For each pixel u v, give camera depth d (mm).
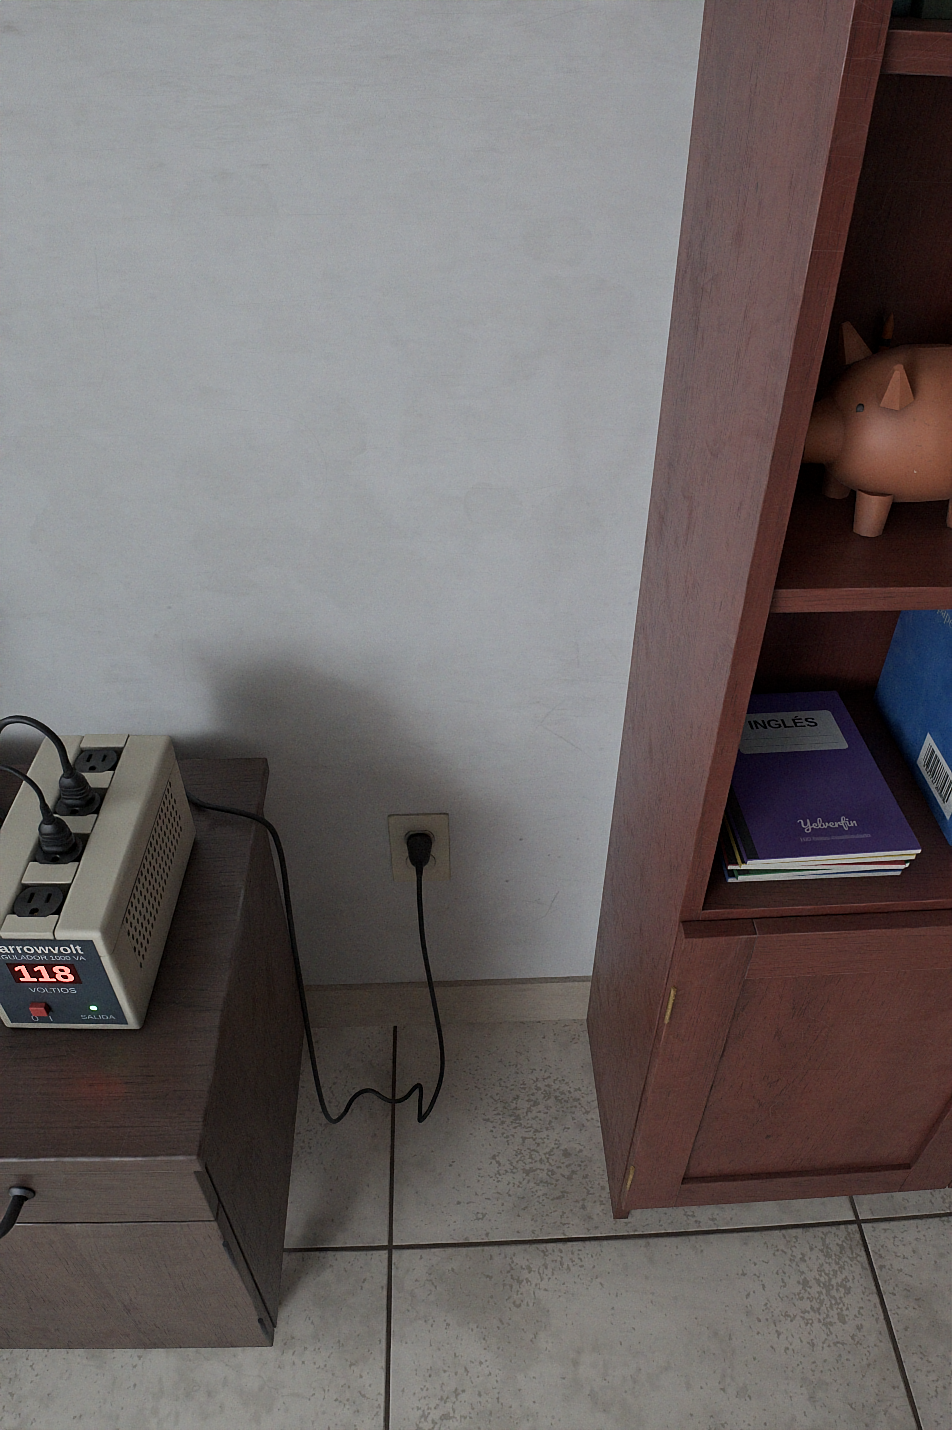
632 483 876
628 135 695
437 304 769
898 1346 1069
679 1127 999
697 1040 892
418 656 990
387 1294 1120
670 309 778
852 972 835
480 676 1010
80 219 715
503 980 1346
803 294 487
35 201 705
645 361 805
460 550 914
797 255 490
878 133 681
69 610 937
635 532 909
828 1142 1056
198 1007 774
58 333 769
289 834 1148
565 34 653
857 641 976
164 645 968
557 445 850
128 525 882
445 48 656
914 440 611
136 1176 728
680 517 761
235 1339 969
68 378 793
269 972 1049
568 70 667
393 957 1307
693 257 692
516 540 909
